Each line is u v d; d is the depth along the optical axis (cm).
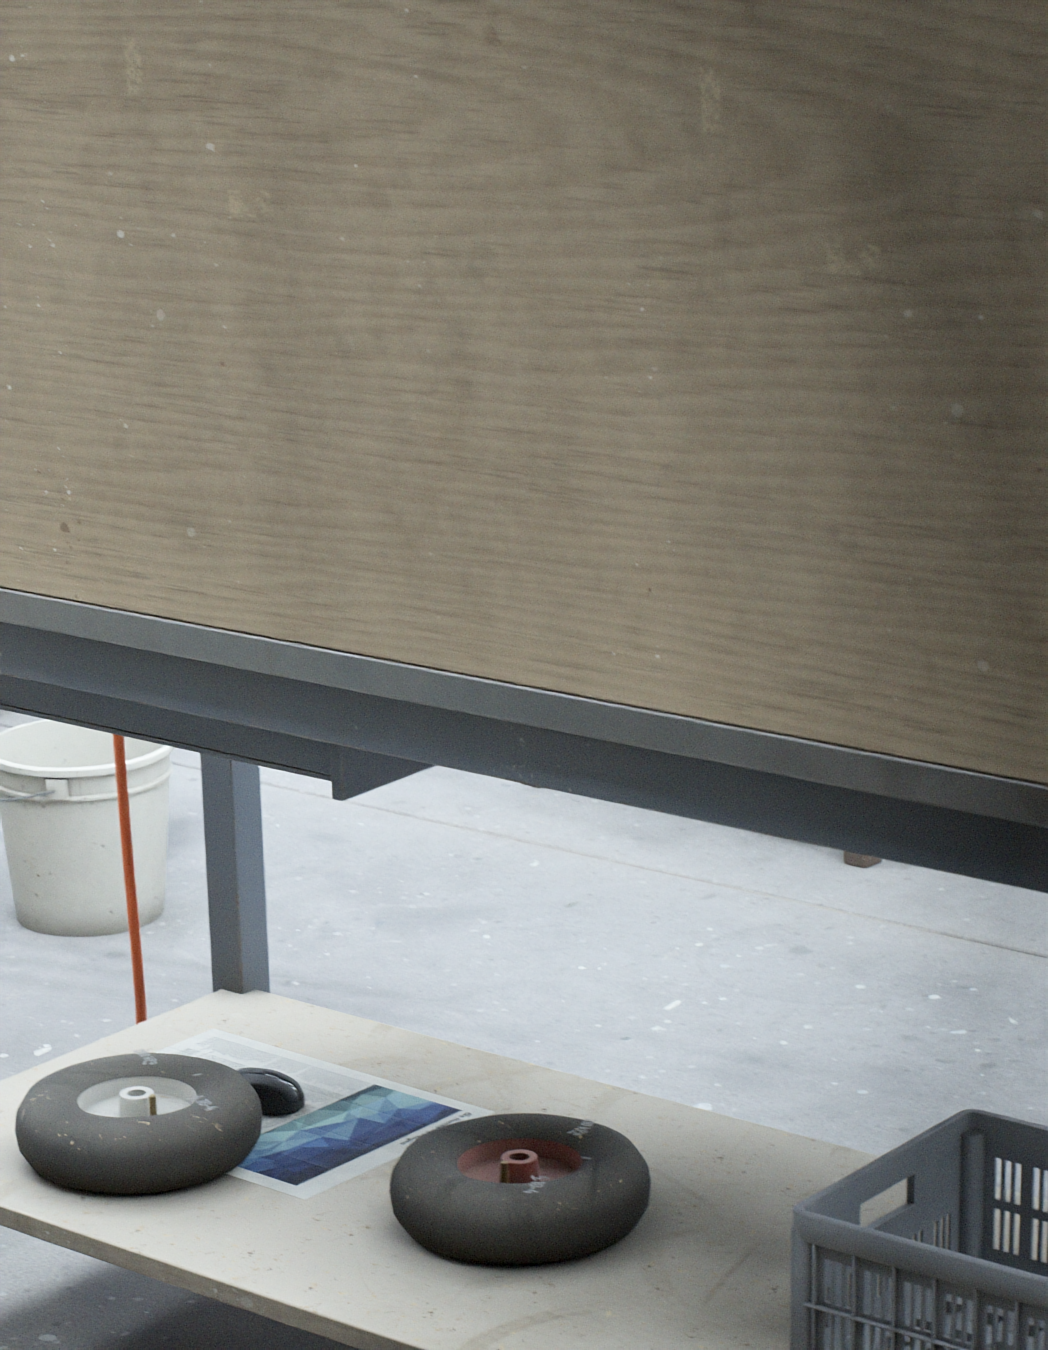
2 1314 428.3
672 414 311.1
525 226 317.4
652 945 527.9
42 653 376.4
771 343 302.4
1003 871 301.7
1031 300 284.2
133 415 355.4
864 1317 341.1
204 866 574.0
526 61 313.1
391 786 605.5
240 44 335.1
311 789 606.8
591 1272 374.6
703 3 299.1
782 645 308.7
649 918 538.5
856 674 304.0
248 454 346.2
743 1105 470.8
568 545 322.2
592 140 310.3
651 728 320.4
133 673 367.9
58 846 543.1
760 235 300.6
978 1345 332.5
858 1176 350.0
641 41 304.3
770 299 301.4
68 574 366.7
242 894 453.4
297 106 332.1
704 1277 371.4
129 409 355.6
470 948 532.0
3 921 556.2
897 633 300.2
